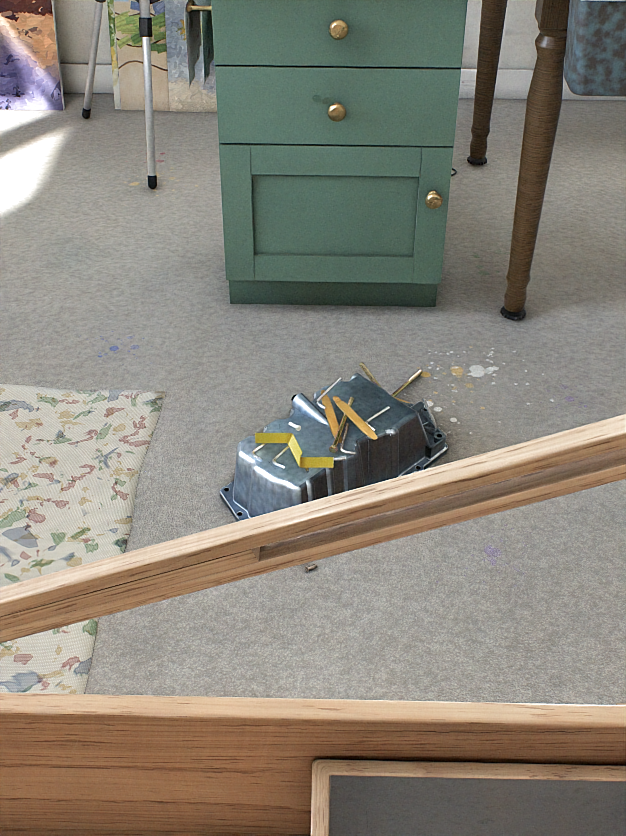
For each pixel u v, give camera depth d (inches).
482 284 93.33
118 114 122.44
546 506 70.98
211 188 107.72
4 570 66.05
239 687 59.24
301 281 89.05
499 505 15.15
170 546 16.13
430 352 85.06
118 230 100.66
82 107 123.99
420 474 15.20
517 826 19.64
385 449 70.43
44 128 119.20
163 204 104.90
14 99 122.50
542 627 62.77
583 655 61.15
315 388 81.18
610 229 101.40
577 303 90.97
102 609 16.73
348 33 73.30
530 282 93.65
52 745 19.06
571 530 69.20
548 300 91.32
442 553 67.49
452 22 72.69
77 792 20.00
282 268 85.14
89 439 76.11
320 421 70.39
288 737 18.77
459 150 115.26
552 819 19.47
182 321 88.40
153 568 16.12
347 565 66.62
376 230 83.17
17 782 19.83
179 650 61.26
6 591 16.86
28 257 96.56
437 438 74.14
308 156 79.07
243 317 88.93
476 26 121.85
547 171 80.41
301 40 73.67
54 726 18.70
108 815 20.48
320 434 69.40
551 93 76.13
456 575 66.01
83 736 18.87
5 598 16.73
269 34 73.45
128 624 62.76
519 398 80.35
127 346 85.47
